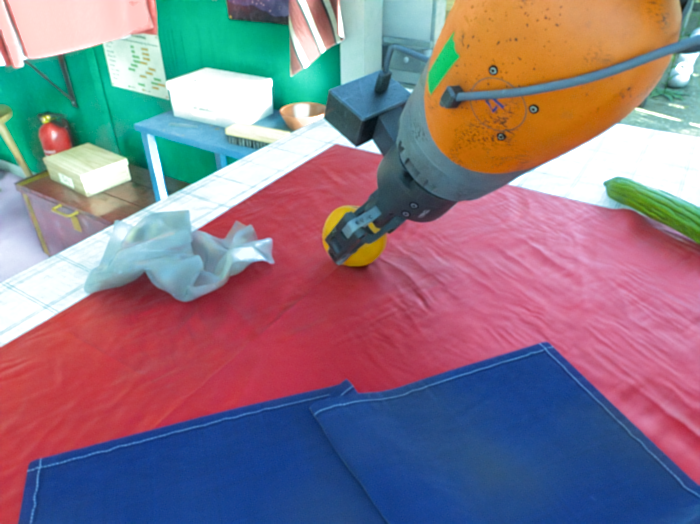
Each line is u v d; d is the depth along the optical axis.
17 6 1.321
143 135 1.564
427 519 0.348
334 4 1.341
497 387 0.459
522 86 0.299
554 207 0.722
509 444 0.412
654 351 0.495
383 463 0.384
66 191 1.894
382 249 0.592
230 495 0.380
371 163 0.846
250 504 0.374
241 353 0.499
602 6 0.263
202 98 1.505
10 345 0.512
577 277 0.591
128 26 1.613
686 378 0.467
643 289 0.572
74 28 1.456
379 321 0.534
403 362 0.487
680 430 0.422
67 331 0.527
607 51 0.271
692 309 0.544
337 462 0.401
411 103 0.400
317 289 0.578
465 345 0.504
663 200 0.660
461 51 0.316
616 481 0.385
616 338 0.510
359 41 1.352
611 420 0.429
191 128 1.514
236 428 0.427
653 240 0.651
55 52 1.431
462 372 0.474
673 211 0.649
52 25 1.404
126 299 0.568
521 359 0.487
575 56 0.276
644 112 3.466
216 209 0.730
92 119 2.198
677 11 0.278
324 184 0.787
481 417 0.432
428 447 0.408
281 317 0.541
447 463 0.396
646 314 0.538
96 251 0.647
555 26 0.273
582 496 0.376
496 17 0.289
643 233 0.664
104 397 0.457
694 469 0.394
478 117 0.333
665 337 0.510
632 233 0.660
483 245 0.646
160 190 1.657
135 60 1.882
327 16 1.367
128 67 1.919
